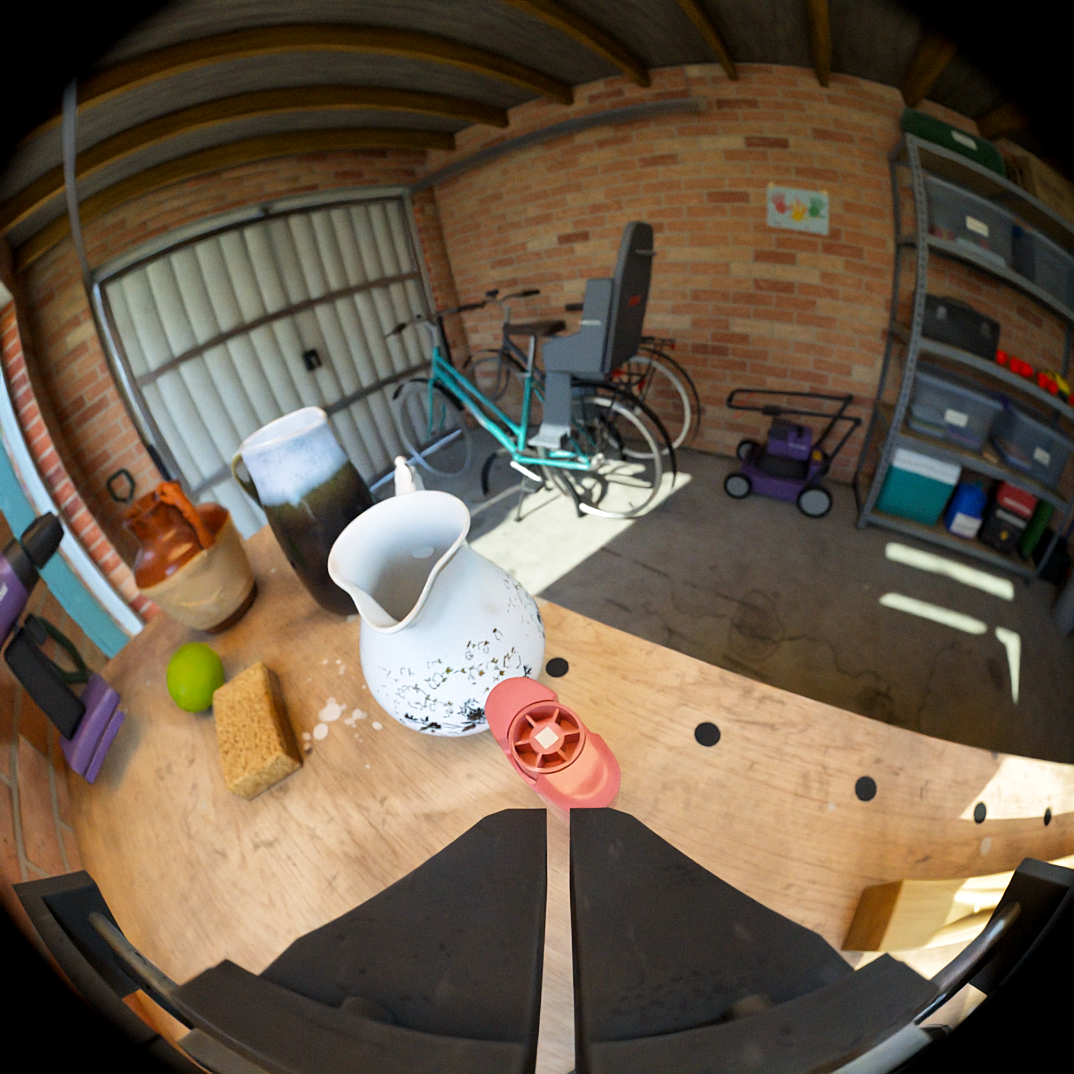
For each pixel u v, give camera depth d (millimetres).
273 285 1533
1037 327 495
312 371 1917
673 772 200
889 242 914
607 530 1762
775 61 544
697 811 178
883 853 115
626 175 1416
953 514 1126
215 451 1578
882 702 853
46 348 570
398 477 234
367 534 203
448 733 196
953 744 141
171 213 840
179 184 778
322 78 605
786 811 162
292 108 650
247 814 194
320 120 943
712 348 1802
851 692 920
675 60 779
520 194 1763
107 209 443
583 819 74
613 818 74
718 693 235
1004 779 92
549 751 114
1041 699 481
